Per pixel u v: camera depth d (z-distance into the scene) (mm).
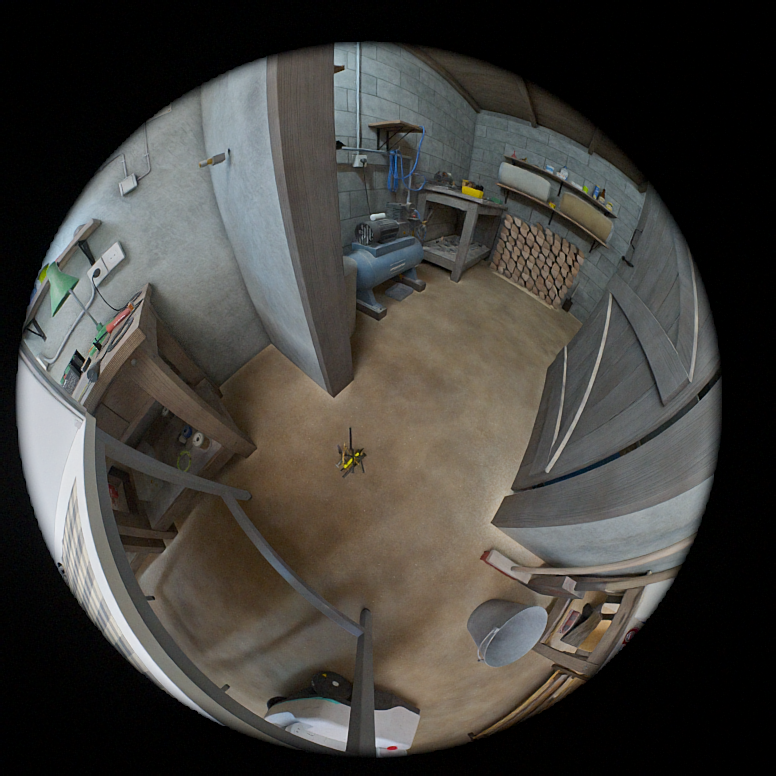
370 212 1078
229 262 692
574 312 1636
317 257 463
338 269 547
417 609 541
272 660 331
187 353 762
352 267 894
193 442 635
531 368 1161
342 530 731
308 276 486
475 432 941
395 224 994
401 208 914
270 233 412
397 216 973
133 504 518
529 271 1643
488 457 874
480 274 1835
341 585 607
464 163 1130
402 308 1410
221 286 740
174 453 656
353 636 470
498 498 772
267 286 669
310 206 334
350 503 788
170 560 519
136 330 222
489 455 879
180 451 664
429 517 754
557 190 729
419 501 790
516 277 1818
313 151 214
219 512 722
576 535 311
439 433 942
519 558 606
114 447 183
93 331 246
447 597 560
